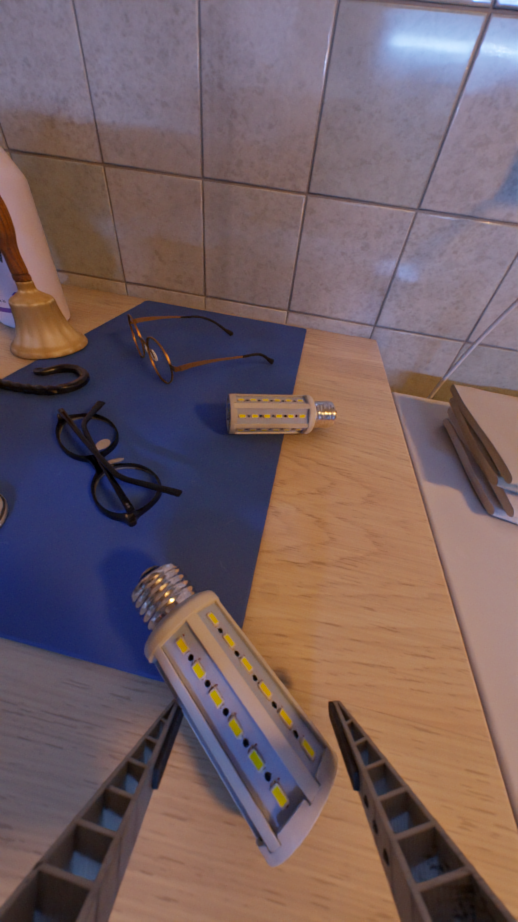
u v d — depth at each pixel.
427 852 0.070
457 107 0.331
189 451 0.245
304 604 0.166
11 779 0.109
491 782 0.122
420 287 0.448
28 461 0.218
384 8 0.299
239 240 0.454
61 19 0.344
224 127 0.376
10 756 0.113
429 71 0.318
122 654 0.138
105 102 0.382
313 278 0.468
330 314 0.498
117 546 0.177
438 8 0.293
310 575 0.179
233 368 0.363
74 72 0.370
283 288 0.486
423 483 0.323
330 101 0.345
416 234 0.409
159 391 0.307
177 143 0.395
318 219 0.419
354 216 0.409
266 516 0.208
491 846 0.109
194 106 0.369
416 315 0.474
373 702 0.137
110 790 0.080
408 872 0.062
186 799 0.110
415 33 0.305
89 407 0.274
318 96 0.345
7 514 0.185
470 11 0.291
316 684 0.140
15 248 0.289
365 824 0.110
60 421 0.242
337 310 0.492
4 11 0.348
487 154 0.349
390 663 0.149
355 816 0.111
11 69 0.379
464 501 0.310
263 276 0.480
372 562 0.190
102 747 0.117
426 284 0.444
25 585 0.156
